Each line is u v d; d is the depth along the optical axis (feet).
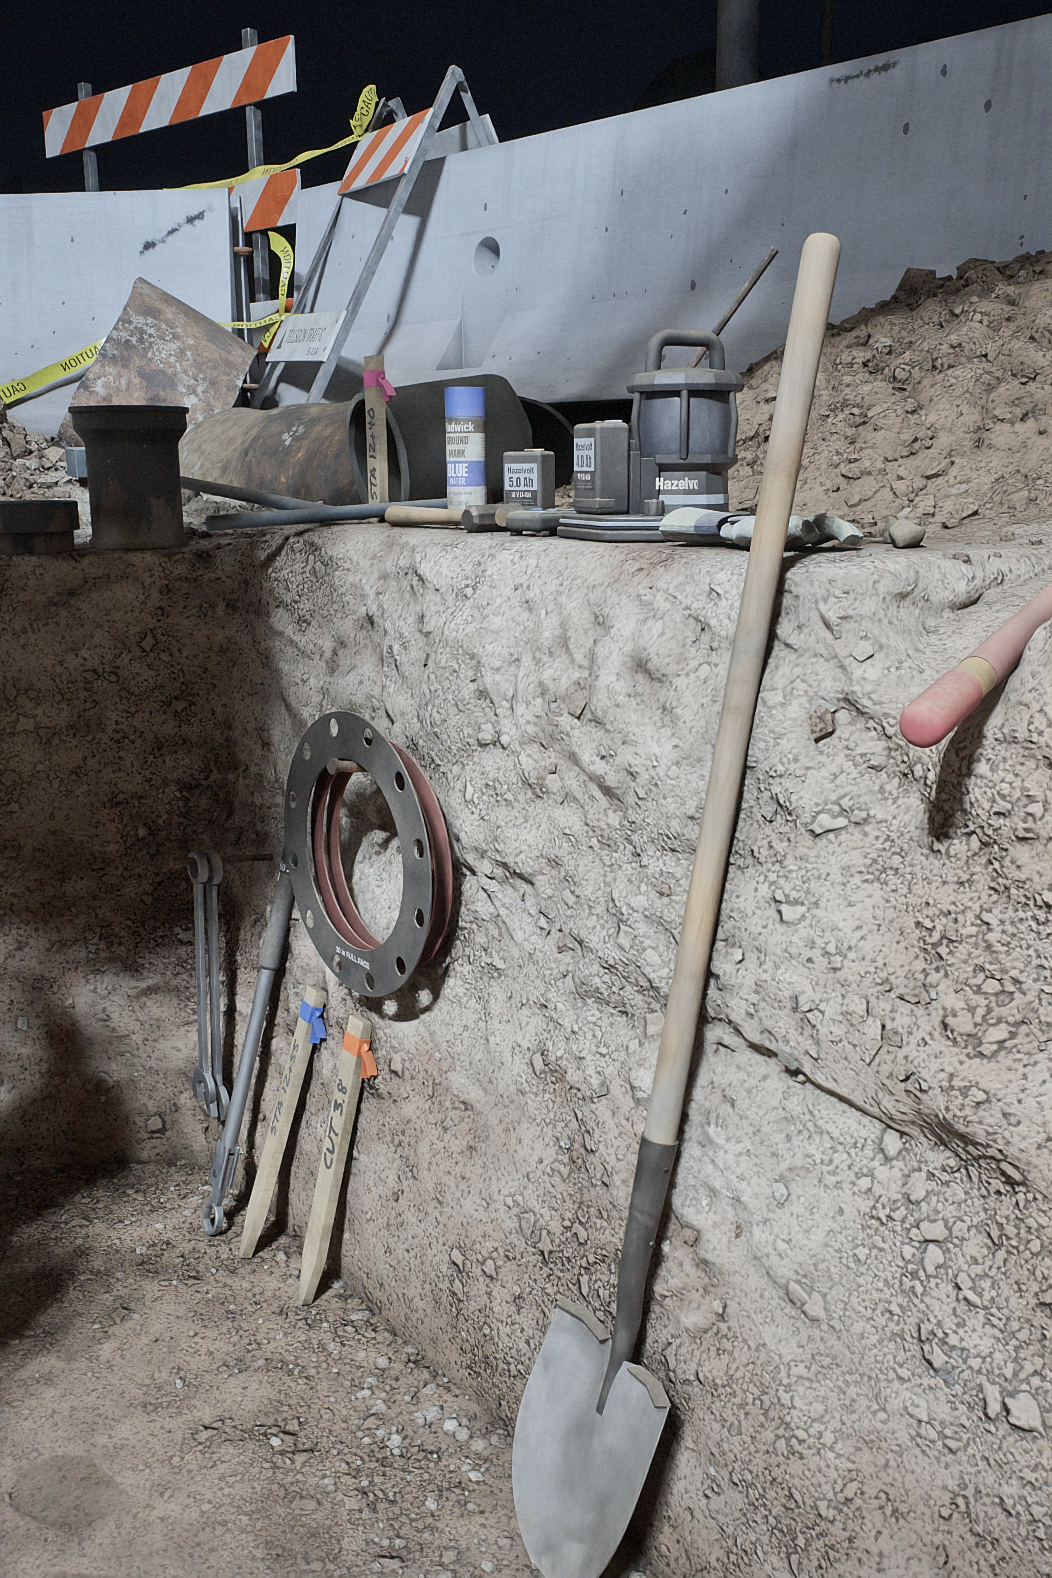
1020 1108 3.977
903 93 10.213
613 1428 5.104
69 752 7.928
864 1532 4.385
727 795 4.682
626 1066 5.281
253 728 7.878
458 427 7.404
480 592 5.982
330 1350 6.546
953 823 4.186
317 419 11.807
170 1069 8.218
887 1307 4.402
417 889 5.930
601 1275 5.460
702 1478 4.994
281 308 14.827
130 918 8.067
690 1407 5.017
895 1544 4.307
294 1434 5.992
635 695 5.073
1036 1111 3.946
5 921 7.994
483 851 5.926
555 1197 5.689
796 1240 4.660
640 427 6.000
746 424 8.159
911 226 10.240
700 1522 5.024
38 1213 7.781
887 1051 4.290
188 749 8.232
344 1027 7.023
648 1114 4.943
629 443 5.895
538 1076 5.768
